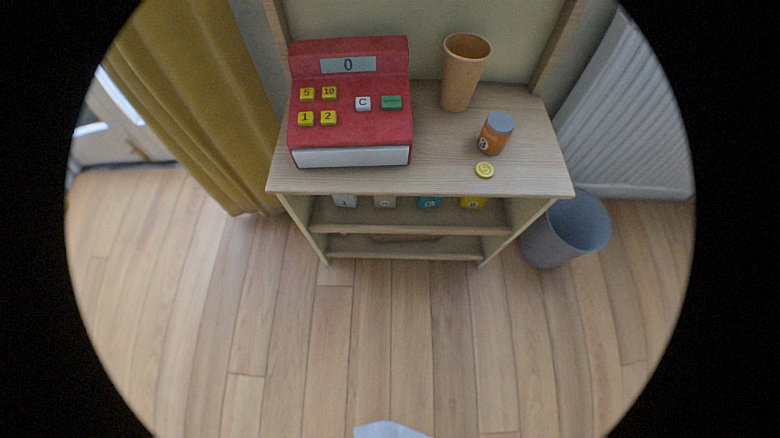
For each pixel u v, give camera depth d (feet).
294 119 1.558
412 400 2.675
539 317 2.994
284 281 3.244
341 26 1.705
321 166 1.676
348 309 3.092
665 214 3.511
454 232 2.370
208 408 2.626
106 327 2.963
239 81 1.796
